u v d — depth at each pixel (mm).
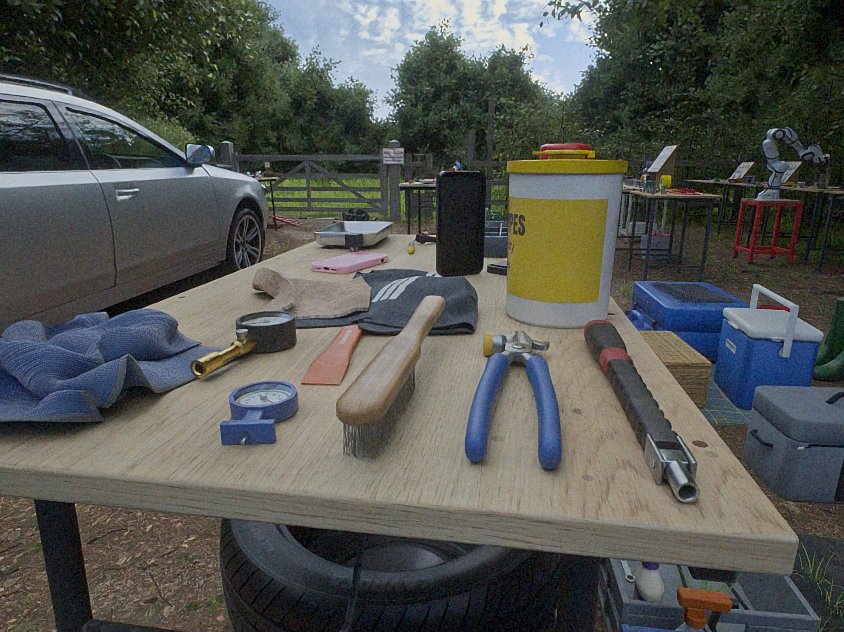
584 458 331
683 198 4395
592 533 276
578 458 331
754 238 5558
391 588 748
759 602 1211
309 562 802
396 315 608
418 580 762
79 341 446
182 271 3849
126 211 3169
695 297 2929
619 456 333
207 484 306
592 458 331
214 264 4288
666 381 449
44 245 2612
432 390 431
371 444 327
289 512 302
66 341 439
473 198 862
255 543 837
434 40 23891
